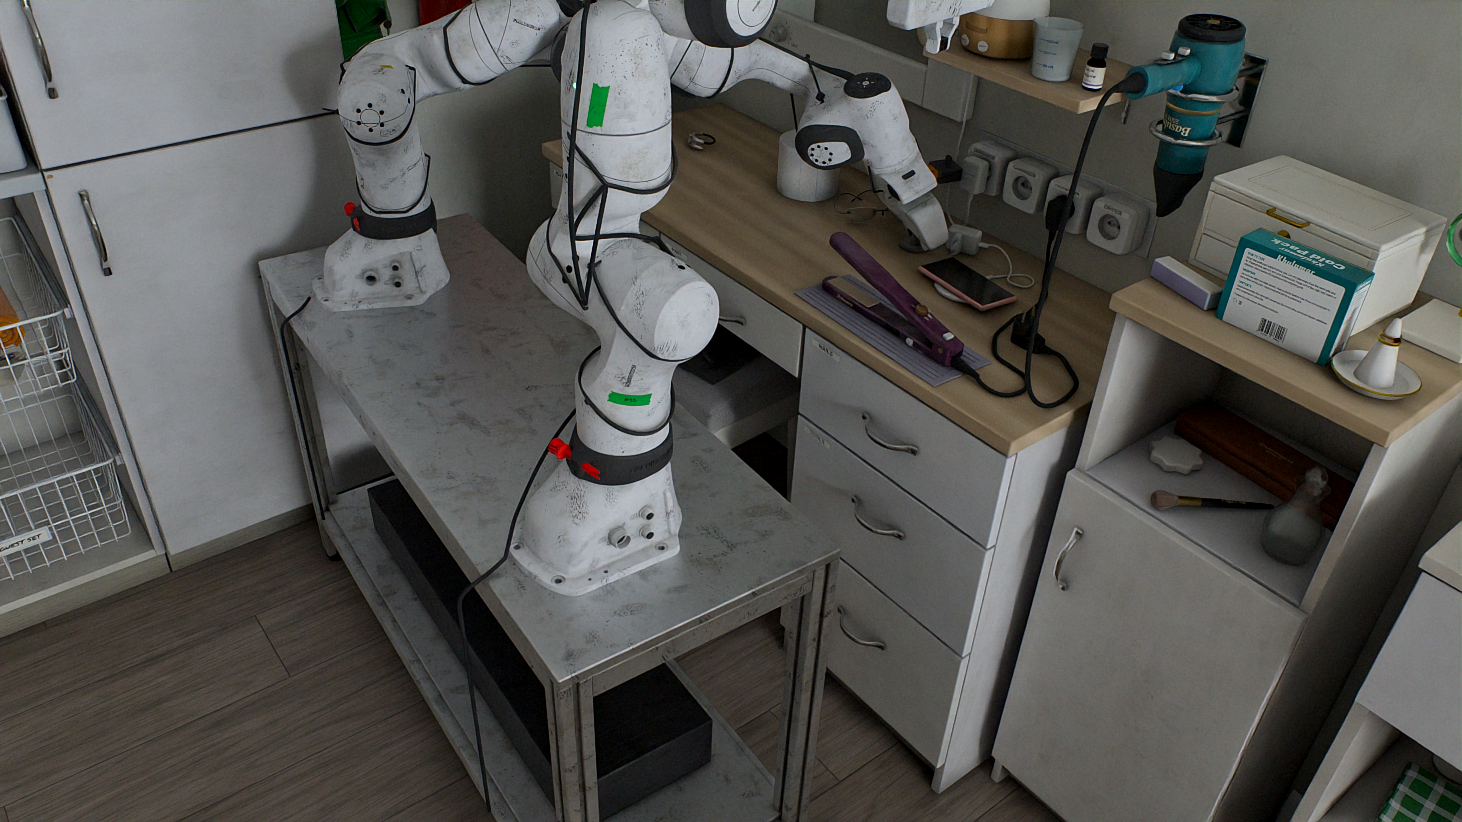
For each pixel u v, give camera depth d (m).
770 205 2.016
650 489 1.317
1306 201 1.321
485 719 1.797
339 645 2.109
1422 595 1.141
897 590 1.756
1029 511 1.580
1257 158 1.527
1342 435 1.541
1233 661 1.400
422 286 1.833
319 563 2.290
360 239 1.792
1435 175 1.353
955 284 1.753
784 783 1.644
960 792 1.895
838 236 1.698
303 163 1.964
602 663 1.213
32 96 1.653
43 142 1.691
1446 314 1.331
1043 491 1.577
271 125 1.903
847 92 1.680
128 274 1.865
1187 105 1.434
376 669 2.065
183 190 1.857
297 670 2.054
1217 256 1.402
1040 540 1.651
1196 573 1.402
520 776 1.711
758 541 1.382
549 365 1.692
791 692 1.526
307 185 1.988
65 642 2.084
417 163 1.747
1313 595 1.300
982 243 1.869
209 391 2.057
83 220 1.780
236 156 1.885
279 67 1.859
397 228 1.778
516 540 1.352
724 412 2.029
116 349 1.912
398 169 1.725
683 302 1.127
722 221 1.952
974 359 1.603
